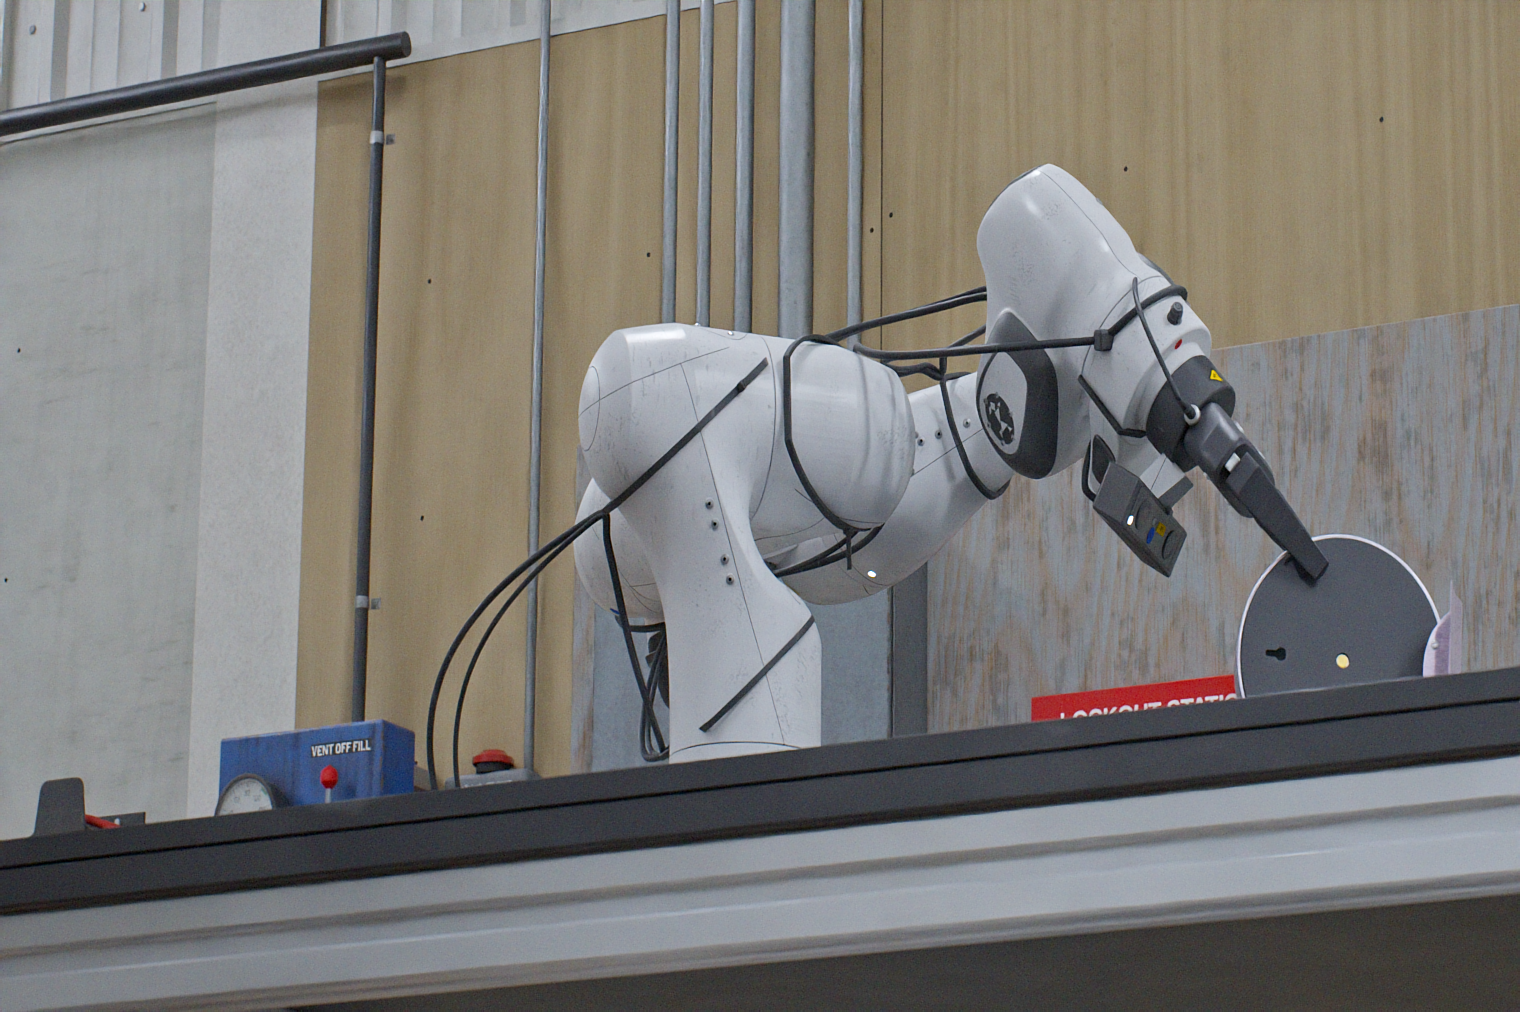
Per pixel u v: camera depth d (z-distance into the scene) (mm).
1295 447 5846
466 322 6496
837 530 3006
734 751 2885
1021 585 5979
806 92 6228
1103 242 2960
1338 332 5855
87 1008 2242
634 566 3107
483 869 2153
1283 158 5968
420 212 6577
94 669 6655
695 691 2905
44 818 6437
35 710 6687
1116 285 2941
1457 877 1930
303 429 6583
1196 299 5978
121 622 6652
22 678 6711
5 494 6804
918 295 6170
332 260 6629
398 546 6462
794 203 6183
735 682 2896
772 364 2961
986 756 2033
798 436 2951
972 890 2033
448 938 2154
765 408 2943
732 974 2469
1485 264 5803
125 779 6585
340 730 6208
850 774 2064
